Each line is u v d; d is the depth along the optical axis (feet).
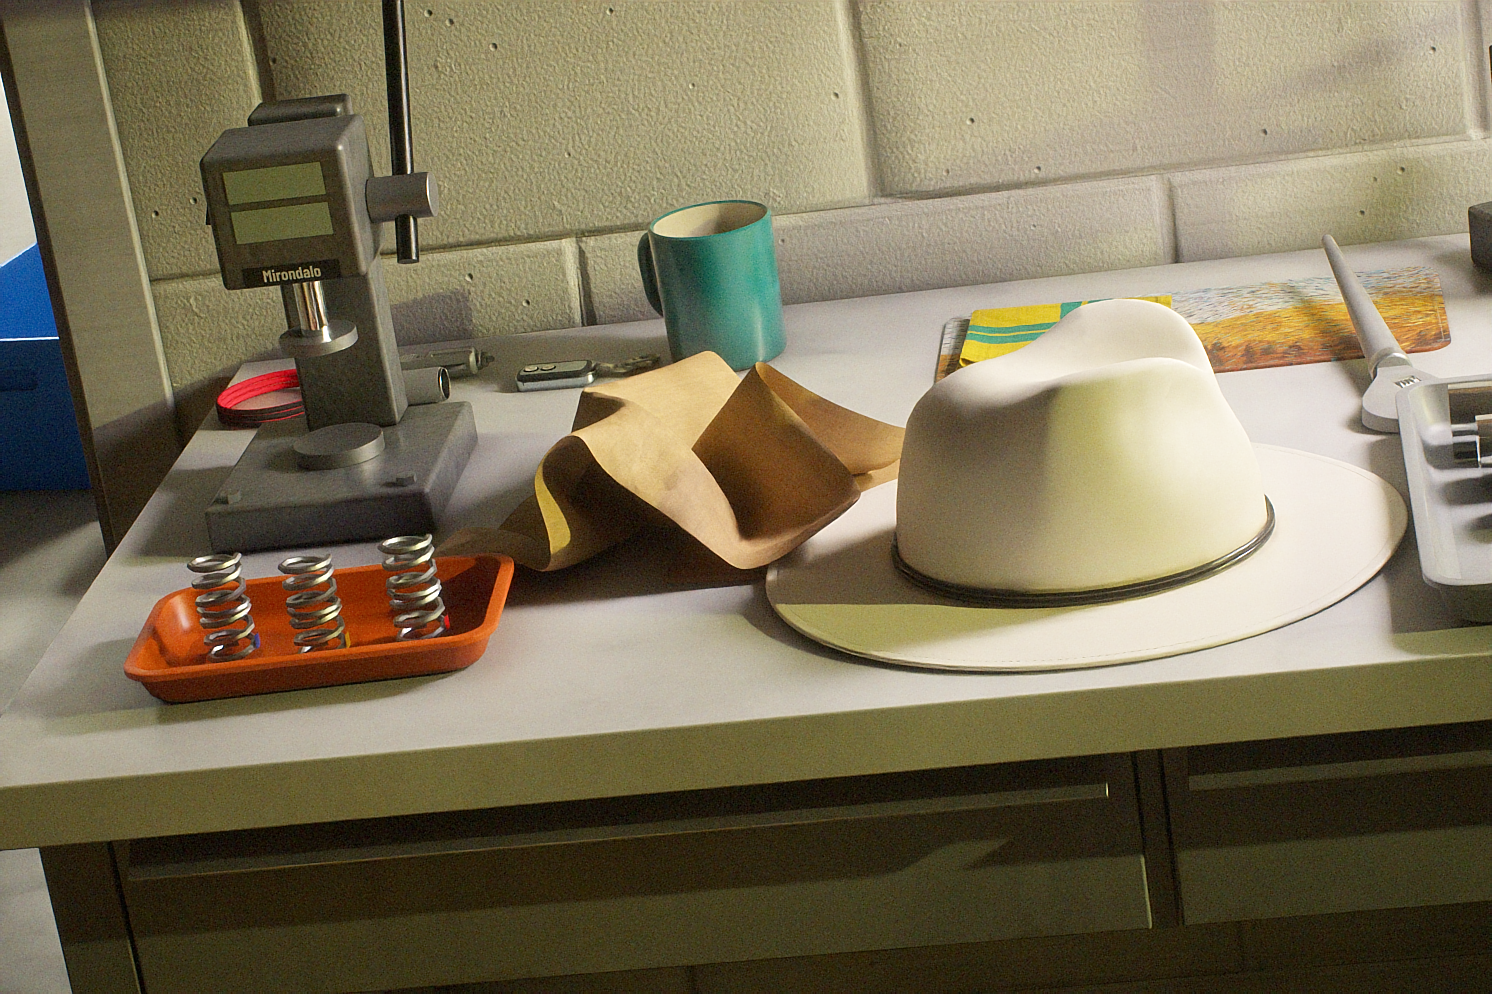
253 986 6.885
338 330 7.690
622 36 8.446
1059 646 6.543
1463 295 7.993
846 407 7.900
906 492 6.860
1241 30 8.295
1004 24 8.347
